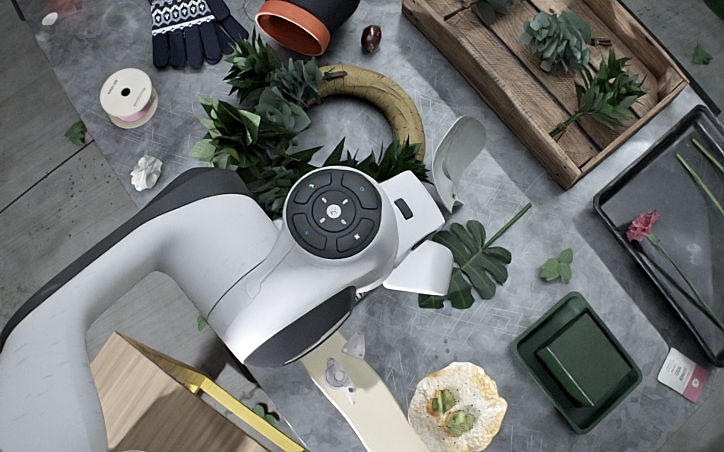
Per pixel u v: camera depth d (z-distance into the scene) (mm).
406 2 1108
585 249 1032
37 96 2074
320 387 960
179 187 532
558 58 1078
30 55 2120
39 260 1913
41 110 2059
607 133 1082
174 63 1088
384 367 972
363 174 511
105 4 1142
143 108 1058
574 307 998
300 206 490
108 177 1996
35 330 419
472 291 1008
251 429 1797
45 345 413
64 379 402
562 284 1015
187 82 1096
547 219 1044
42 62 2112
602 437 947
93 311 478
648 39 1069
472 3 1094
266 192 930
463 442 939
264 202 944
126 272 495
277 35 1106
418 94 1100
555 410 959
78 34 1122
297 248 487
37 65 2109
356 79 1054
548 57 1088
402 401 959
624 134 1010
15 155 2010
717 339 990
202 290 526
